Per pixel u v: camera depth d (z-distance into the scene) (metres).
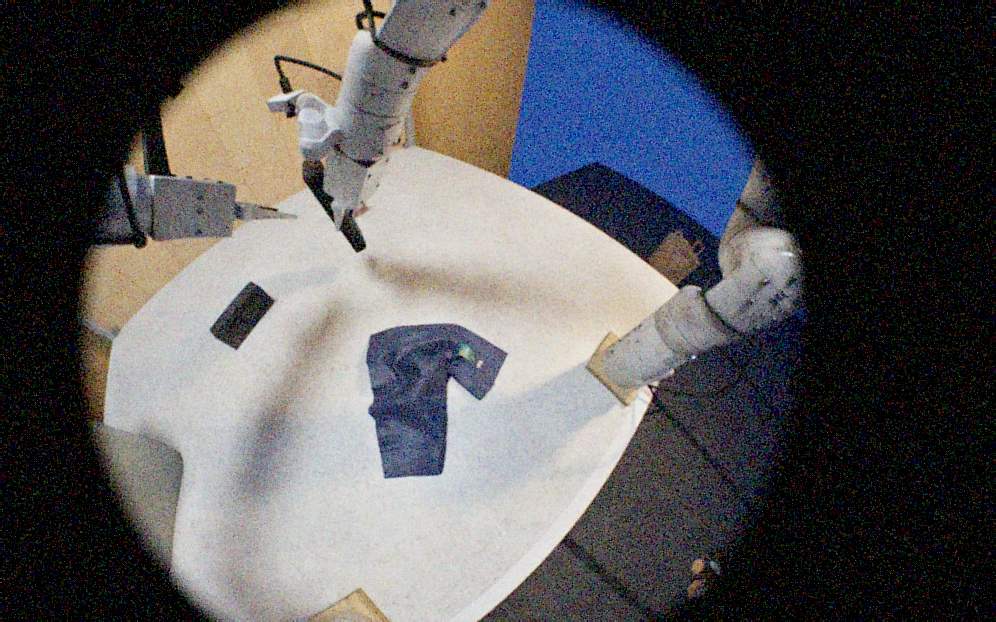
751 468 0.772
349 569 0.242
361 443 0.336
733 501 0.710
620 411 0.343
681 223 2.062
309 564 0.240
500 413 0.355
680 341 0.214
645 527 0.768
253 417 0.351
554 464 0.312
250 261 0.564
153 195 0.100
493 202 0.644
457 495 0.298
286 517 0.273
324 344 0.422
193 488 0.275
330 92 0.554
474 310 0.450
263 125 0.499
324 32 0.380
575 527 0.825
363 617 0.194
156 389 0.369
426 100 0.896
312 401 0.368
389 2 0.384
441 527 0.276
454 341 0.388
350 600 0.209
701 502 0.763
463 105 1.033
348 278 0.503
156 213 0.110
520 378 0.382
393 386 0.371
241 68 0.328
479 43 0.751
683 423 1.001
